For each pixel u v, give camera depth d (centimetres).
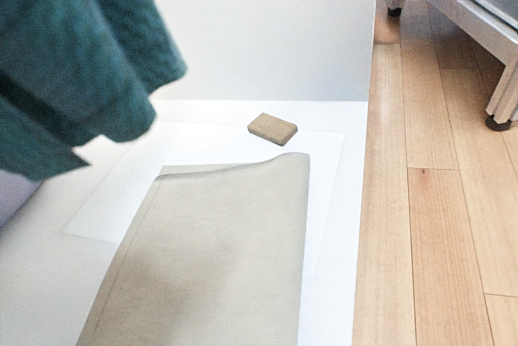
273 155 39.7
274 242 29.2
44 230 35.9
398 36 74.1
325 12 35.6
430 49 68.6
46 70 8.2
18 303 30.2
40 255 33.6
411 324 32.7
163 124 46.9
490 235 38.2
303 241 28.7
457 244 37.9
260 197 33.2
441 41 70.3
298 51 40.3
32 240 35.1
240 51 41.7
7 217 36.1
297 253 28.0
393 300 34.5
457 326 32.0
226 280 27.8
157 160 41.6
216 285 27.6
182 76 12.6
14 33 7.3
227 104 48.6
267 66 42.9
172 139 44.3
